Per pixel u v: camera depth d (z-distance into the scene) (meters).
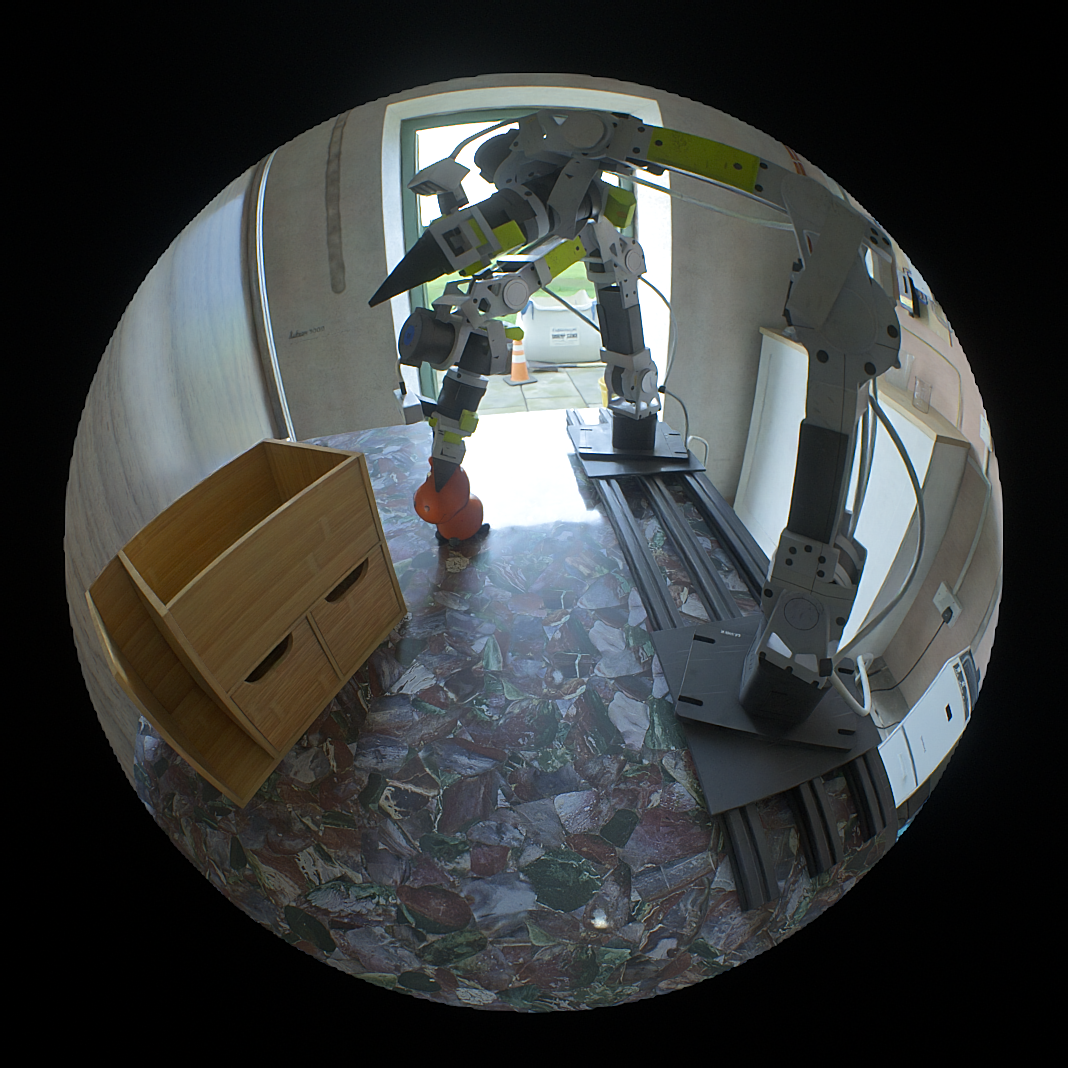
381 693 0.486
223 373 0.742
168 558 0.406
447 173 0.238
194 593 0.290
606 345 0.746
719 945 0.226
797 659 0.342
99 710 0.272
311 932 0.232
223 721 0.423
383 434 1.075
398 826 0.357
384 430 1.095
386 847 0.337
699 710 0.403
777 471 1.682
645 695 0.475
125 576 0.342
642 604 0.587
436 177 0.238
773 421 1.653
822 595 0.296
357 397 1.685
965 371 0.667
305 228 1.209
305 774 0.394
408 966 0.225
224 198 0.473
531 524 0.740
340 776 0.397
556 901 0.297
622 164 0.268
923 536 0.258
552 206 0.301
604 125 0.212
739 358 1.738
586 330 4.230
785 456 1.607
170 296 0.469
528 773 0.407
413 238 1.680
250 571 0.345
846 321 0.193
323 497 0.412
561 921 0.280
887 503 1.048
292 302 1.391
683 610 0.574
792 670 0.346
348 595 0.477
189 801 0.325
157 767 0.345
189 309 0.557
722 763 0.363
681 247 1.430
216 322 0.676
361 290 1.423
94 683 0.288
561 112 0.221
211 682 0.311
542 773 0.407
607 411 1.058
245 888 0.252
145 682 0.373
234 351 0.777
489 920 0.281
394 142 1.202
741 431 1.964
